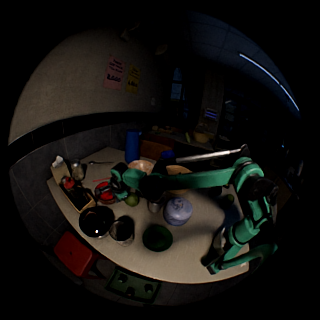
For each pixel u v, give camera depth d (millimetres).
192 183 181
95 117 652
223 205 405
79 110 485
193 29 377
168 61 1229
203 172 174
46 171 311
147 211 366
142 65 910
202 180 170
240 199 1294
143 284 260
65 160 471
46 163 310
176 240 255
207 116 2146
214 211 375
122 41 406
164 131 1778
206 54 1006
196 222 327
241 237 134
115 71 611
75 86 357
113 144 993
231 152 156
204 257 175
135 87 1008
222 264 79
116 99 811
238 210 356
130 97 1006
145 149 1032
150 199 198
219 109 1978
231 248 131
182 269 144
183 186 192
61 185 313
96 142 750
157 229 283
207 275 98
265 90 845
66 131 432
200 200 445
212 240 237
